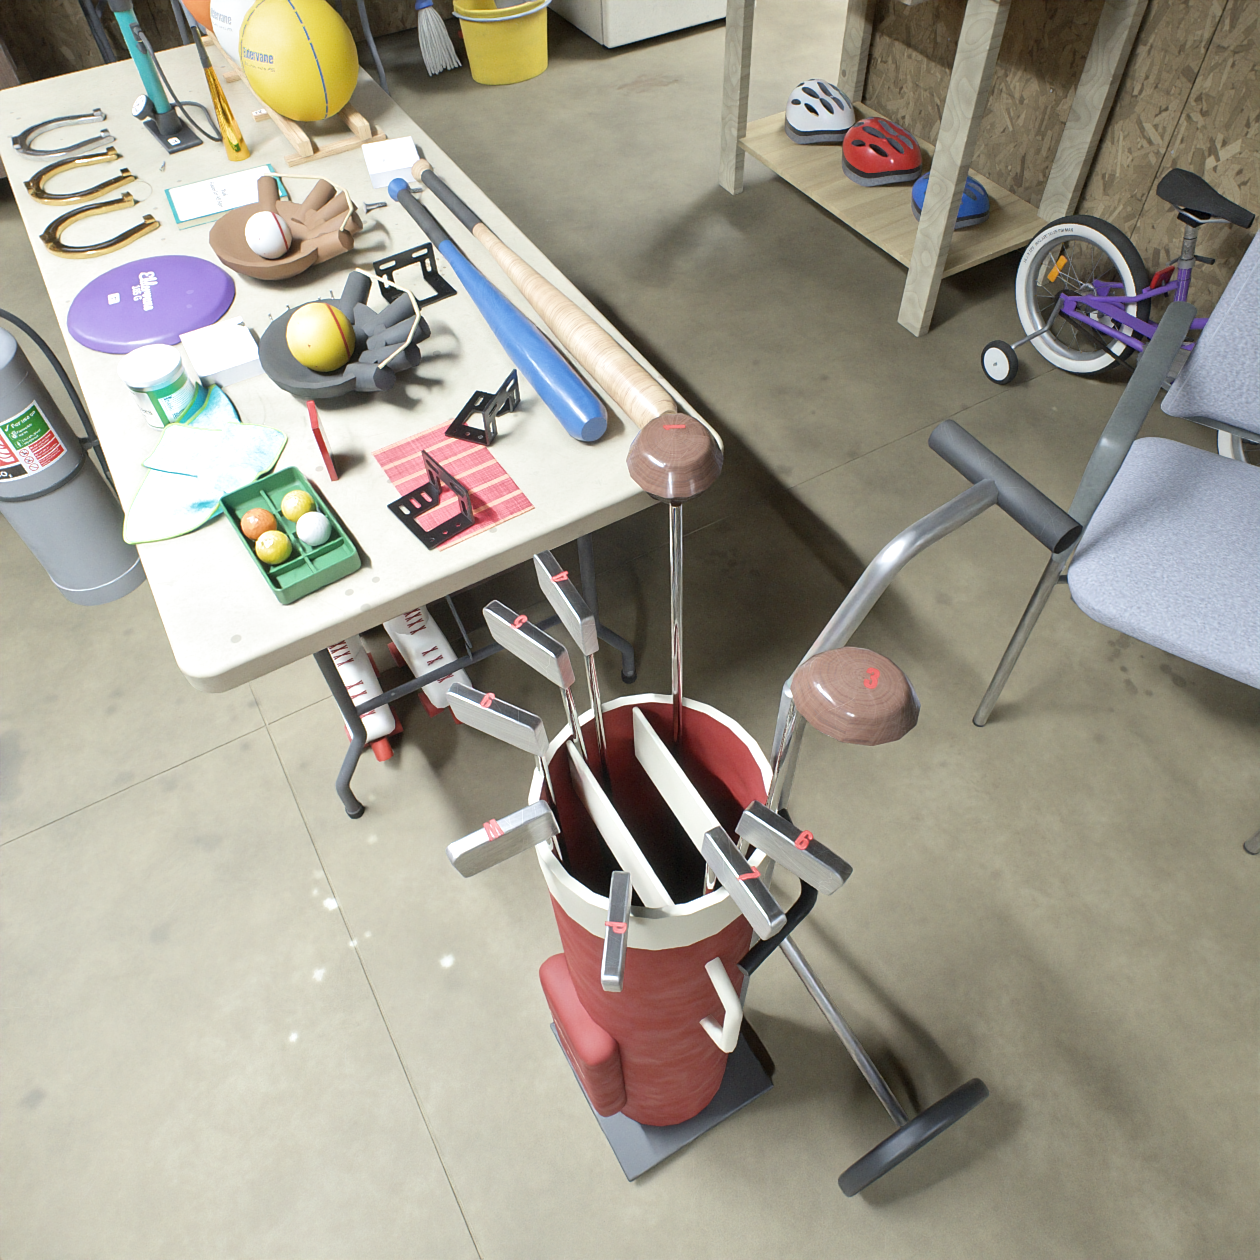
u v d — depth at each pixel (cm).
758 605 208.7
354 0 385.8
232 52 190.3
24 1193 143.8
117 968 164.3
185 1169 145.1
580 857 104.5
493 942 165.0
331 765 187.5
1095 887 167.6
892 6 290.5
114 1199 142.9
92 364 146.9
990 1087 148.6
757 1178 142.1
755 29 394.9
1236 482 160.8
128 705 197.7
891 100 306.8
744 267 288.5
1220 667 143.7
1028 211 269.4
